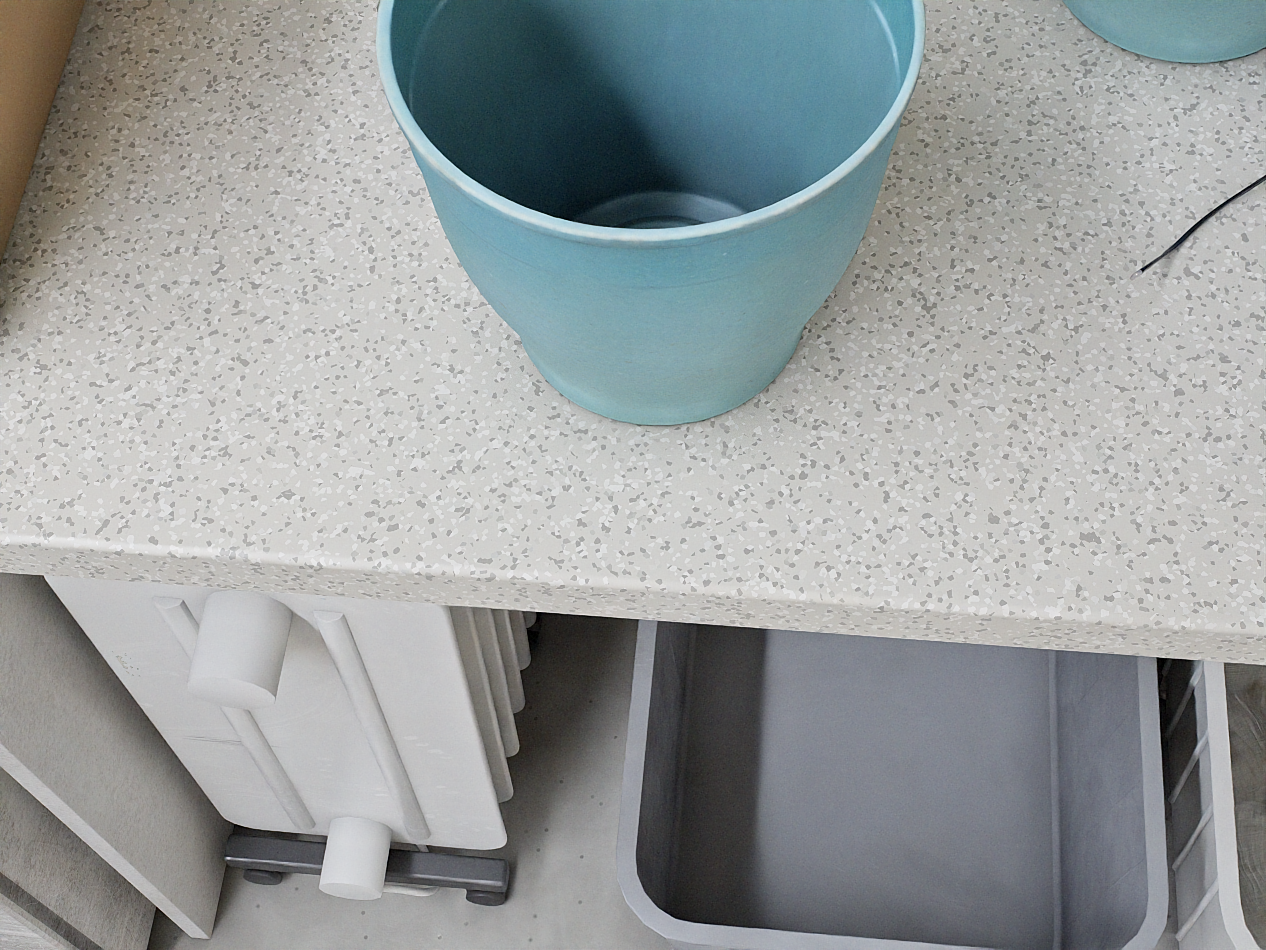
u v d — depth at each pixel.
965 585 0.646
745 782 1.537
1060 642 0.659
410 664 1.072
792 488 0.667
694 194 0.731
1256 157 0.735
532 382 0.694
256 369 0.701
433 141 0.621
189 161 0.753
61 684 1.127
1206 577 0.644
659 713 1.392
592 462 0.675
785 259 0.557
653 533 0.660
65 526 0.670
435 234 0.730
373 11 0.790
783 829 1.516
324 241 0.730
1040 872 1.491
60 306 0.719
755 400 0.686
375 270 0.722
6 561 0.685
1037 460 0.670
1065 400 0.682
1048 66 0.762
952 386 0.686
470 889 1.471
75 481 0.679
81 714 1.164
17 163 0.737
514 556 0.657
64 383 0.701
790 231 0.541
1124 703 1.353
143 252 0.730
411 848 1.524
